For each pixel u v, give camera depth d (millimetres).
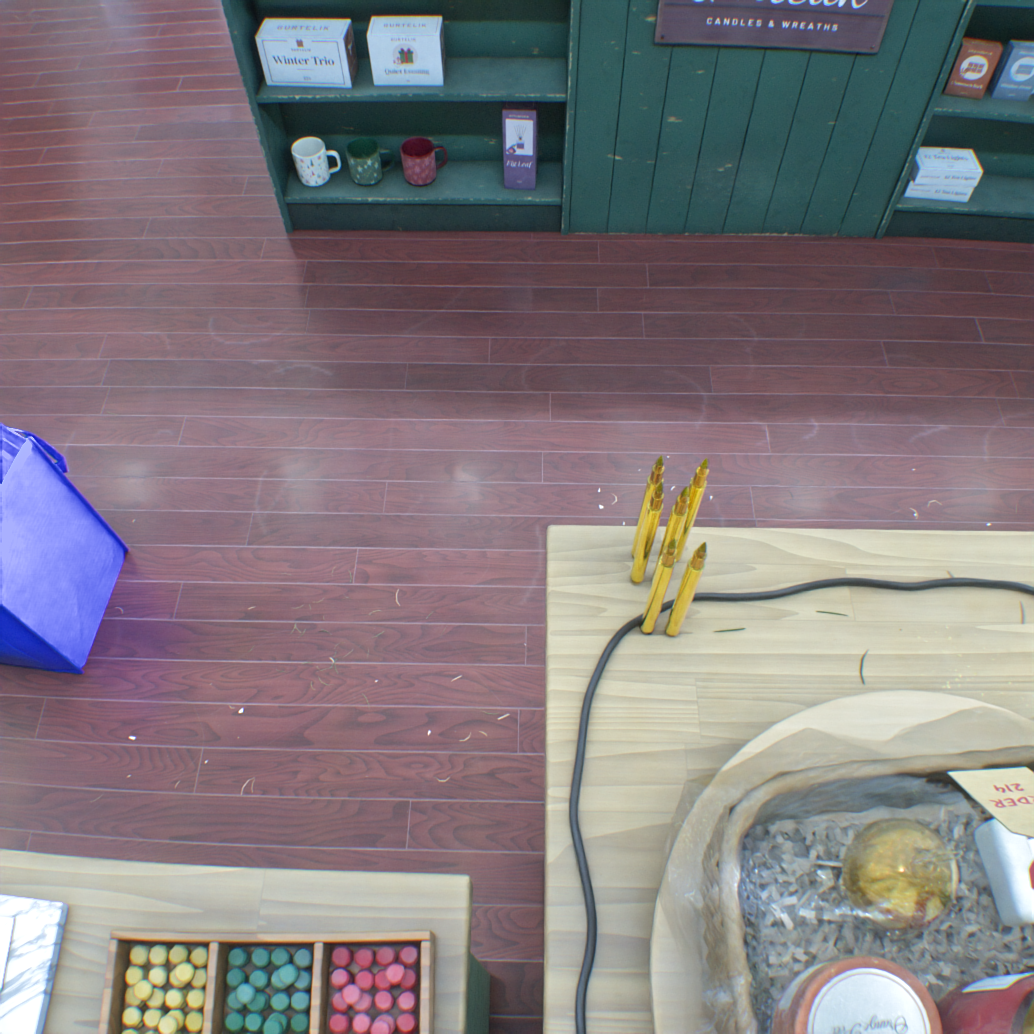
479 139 2063
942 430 1814
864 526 1696
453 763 1465
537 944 1321
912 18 1622
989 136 1991
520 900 1354
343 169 2104
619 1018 494
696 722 585
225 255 2108
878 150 1899
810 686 597
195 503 1741
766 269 2064
